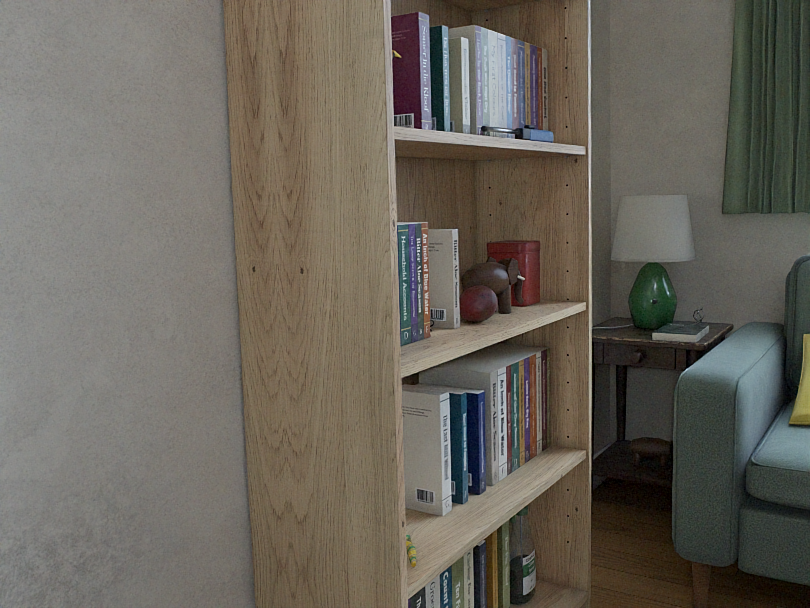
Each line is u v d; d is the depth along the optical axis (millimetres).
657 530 2412
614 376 2895
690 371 1868
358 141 1134
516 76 1643
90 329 1082
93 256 1081
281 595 1321
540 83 1745
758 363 2008
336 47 1136
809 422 1944
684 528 1876
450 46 1460
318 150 1174
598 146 2705
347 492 1218
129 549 1150
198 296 1242
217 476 1291
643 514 2536
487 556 1660
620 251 2513
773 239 2554
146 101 1144
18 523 1003
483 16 1855
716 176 2627
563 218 1806
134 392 1148
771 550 1792
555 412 1871
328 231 1181
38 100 1004
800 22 2364
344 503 1224
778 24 2379
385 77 1098
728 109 2583
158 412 1185
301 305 1225
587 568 1871
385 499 1180
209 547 1282
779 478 1738
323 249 1190
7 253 978
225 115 1274
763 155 2461
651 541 2337
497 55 1569
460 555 1348
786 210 2455
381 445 1173
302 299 1223
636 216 2467
